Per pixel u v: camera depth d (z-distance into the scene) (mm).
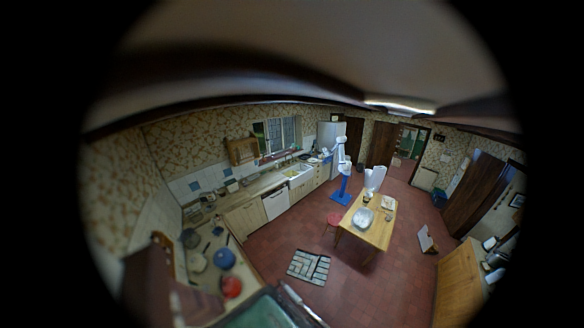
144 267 176
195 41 112
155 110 399
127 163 462
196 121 1254
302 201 2923
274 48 212
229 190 1762
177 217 1114
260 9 87
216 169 1702
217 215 1272
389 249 1628
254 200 1814
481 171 979
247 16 96
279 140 4395
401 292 972
